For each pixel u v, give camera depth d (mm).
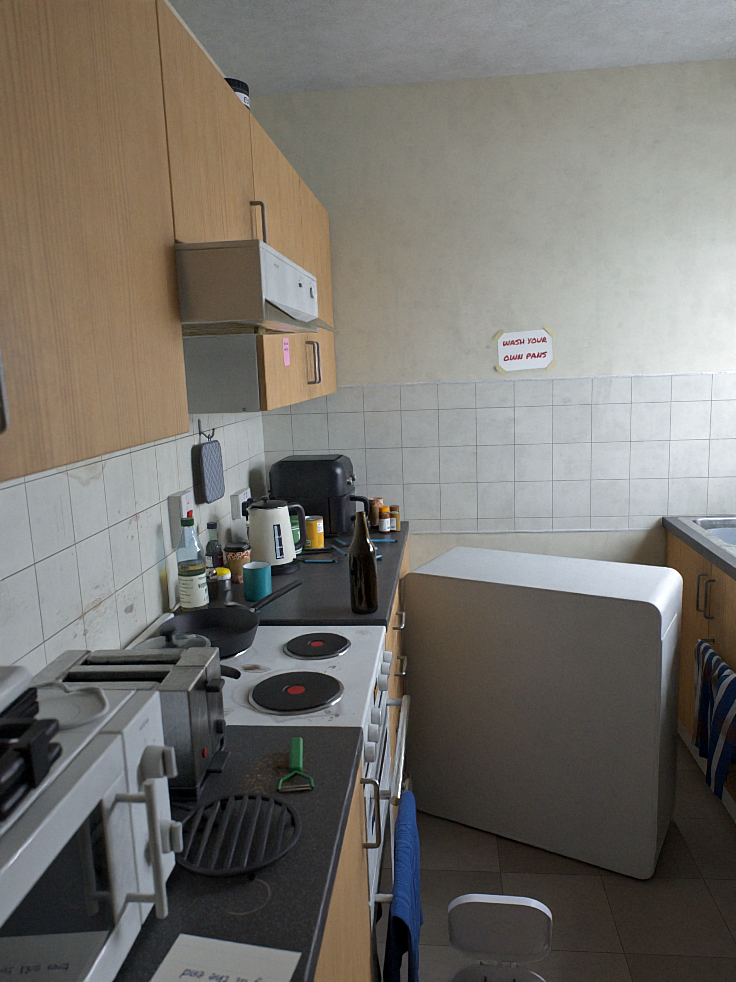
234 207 1562
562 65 2658
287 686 1515
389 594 2083
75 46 891
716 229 2754
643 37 2450
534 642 2233
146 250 1092
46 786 706
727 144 2701
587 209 2787
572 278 2835
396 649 2262
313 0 2118
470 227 2840
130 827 820
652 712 2082
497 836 2427
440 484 3025
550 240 2819
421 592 2411
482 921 1560
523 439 2960
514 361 2910
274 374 1898
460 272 2872
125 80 1031
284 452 3067
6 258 740
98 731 813
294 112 2830
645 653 2064
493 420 2959
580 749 2214
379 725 1522
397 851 1592
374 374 2974
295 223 2213
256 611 1970
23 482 1322
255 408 1820
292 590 2156
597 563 2431
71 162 875
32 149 792
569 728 2221
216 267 1221
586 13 2264
